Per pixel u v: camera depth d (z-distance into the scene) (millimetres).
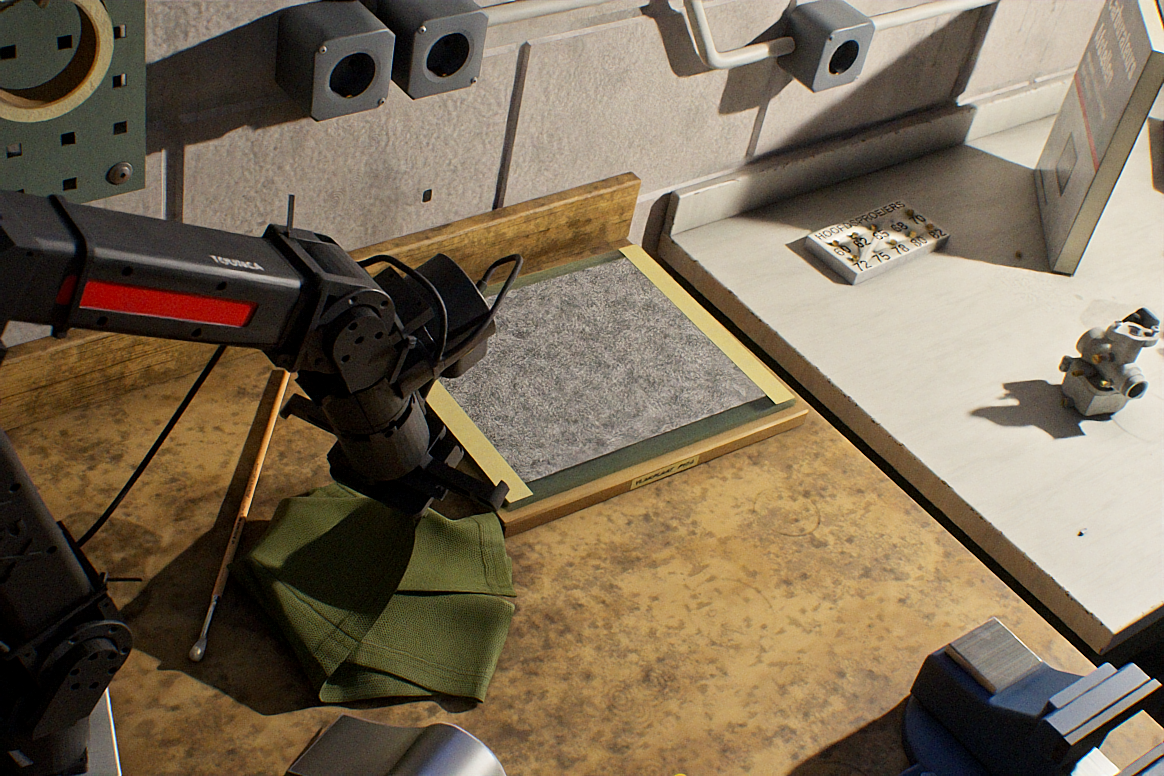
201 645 1115
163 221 854
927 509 1511
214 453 1268
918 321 1600
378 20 1195
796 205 1722
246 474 1257
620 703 1150
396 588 1138
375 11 1241
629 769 1109
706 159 1622
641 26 1439
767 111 1634
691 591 1244
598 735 1126
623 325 1437
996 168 1854
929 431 1473
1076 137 1720
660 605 1228
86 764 1014
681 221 1632
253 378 1341
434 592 1169
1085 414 1525
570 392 1356
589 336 1417
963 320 1614
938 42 1749
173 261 820
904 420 1479
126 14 1081
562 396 1350
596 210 1528
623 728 1134
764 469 1365
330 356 936
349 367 935
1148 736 1213
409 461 1052
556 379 1366
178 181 1230
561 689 1151
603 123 1490
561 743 1115
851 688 1198
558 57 1398
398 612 1153
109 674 965
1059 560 1372
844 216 1721
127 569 1164
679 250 1628
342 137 1300
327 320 910
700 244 1636
